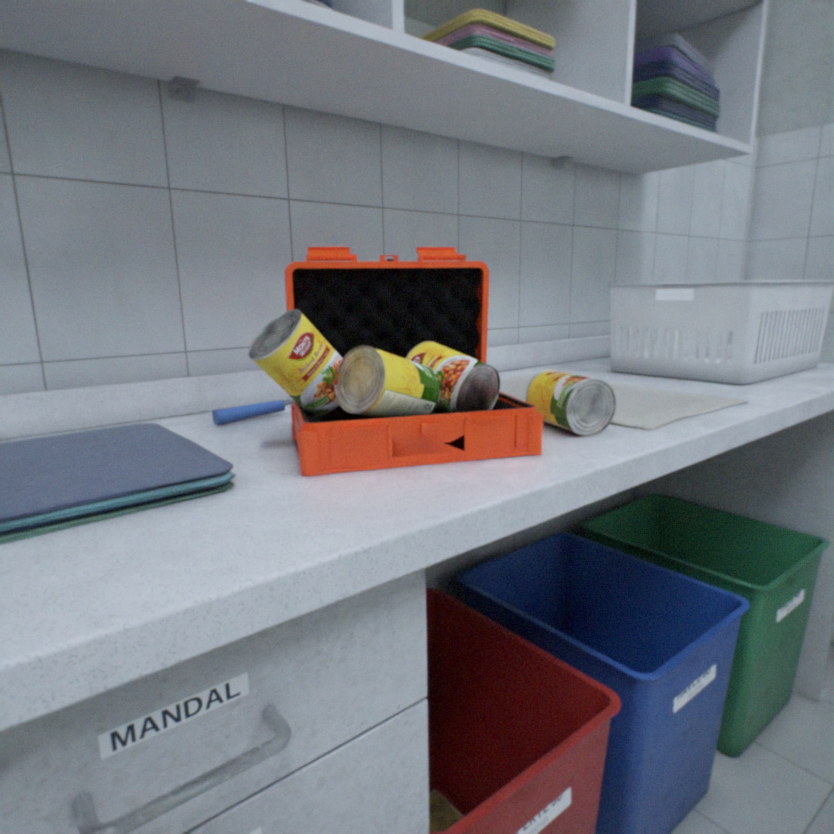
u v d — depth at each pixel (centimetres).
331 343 77.4
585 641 152.0
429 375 68.6
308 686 47.1
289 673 45.7
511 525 55.2
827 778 131.6
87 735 36.9
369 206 111.5
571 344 153.9
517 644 107.0
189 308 93.8
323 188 105.0
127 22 67.7
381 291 77.2
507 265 137.2
